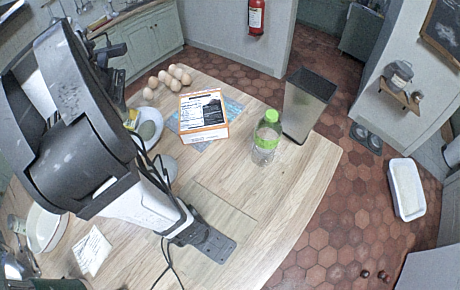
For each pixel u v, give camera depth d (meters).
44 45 0.054
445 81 0.615
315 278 0.841
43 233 0.327
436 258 0.407
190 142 0.549
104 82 0.317
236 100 0.666
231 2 1.541
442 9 0.332
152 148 0.556
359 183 1.208
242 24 1.692
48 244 0.281
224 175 0.500
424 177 1.128
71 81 0.072
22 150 0.055
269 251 0.376
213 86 0.717
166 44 2.096
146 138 0.530
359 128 1.514
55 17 0.968
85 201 0.101
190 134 0.515
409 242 0.815
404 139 1.223
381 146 1.336
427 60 0.674
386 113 1.252
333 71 2.070
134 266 0.341
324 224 1.060
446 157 1.156
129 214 0.148
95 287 0.276
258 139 0.398
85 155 0.085
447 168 1.113
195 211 0.312
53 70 0.063
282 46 1.602
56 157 0.073
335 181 1.240
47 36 0.054
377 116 1.349
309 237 1.020
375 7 1.862
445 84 0.626
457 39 0.351
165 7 1.723
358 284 0.743
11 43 0.595
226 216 0.424
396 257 0.779
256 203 0.451
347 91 1.841
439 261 0.362
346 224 1.036
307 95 0.356
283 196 0.458
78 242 0.350
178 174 0.503
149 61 2.037
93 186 0.100
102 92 0.116
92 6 1.270
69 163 0.078
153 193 0.185
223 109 0.554
